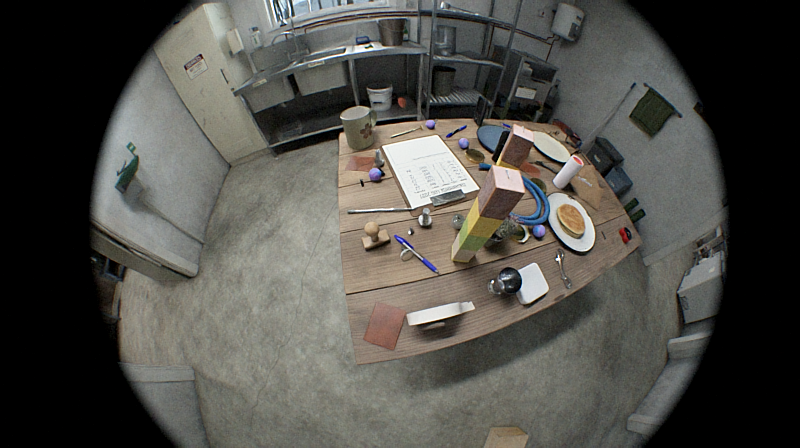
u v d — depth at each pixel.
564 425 0.608
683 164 0.536
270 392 0.751
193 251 1.087
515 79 1.457
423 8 1.082
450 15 1.163
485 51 1.565
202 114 1.000
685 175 0.541
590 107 1.439
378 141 0.629
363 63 1.549
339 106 1.853
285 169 1.639
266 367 0.831
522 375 0.848
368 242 0.426
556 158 0.628
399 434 0.698
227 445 0.424
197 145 1.130
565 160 0.616
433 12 0.883
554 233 0.444
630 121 0.996
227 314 0.961
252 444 0.504
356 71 1.613
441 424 0.730
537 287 0.362
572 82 1.513
